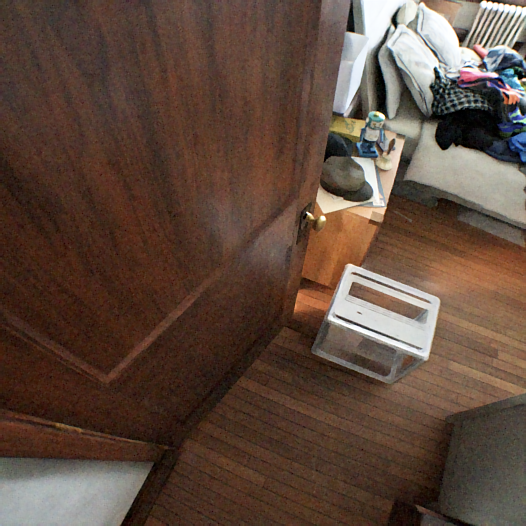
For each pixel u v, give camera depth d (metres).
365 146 1.556
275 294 1.375
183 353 0.905
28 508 0.568
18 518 0.550
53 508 0.650
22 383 0.450
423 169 1.933
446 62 2.090
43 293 0.420
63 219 0.388
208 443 1.521
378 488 1.393
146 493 1.212
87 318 0.524
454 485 1.218
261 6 0.436
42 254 0.387
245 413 1.603
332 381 1.686
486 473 1.066
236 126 0.565
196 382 1.192
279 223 0.941
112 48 0.313
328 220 1.487
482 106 1.654
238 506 1.364
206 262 0.756
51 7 0.248
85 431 0.692
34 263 0.384
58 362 0.497
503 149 1.721
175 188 0.532
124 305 0.592
